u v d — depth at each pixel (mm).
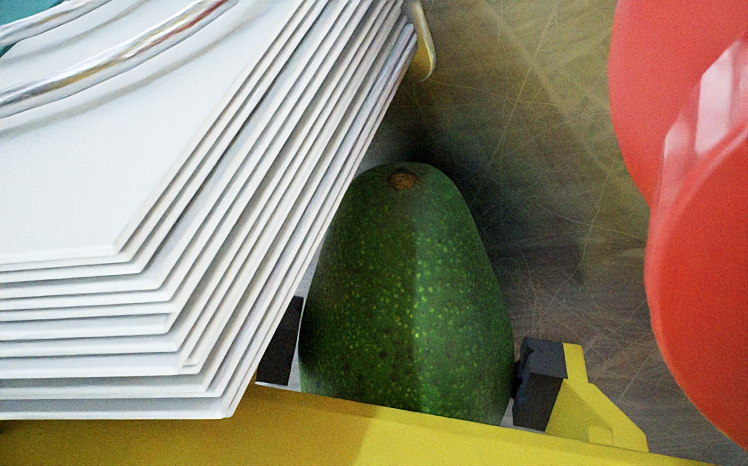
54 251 142
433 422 219
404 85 258
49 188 158
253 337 165
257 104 178
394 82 228
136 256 143
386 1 231
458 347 246
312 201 189
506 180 267
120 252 141
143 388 156
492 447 215
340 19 205
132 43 176
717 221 75
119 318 150
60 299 150
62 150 169
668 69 95
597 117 249
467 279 249
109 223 143
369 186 251
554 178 263
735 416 86
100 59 174
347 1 211
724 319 81
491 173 267
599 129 250
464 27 244
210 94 169
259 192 173
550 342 265
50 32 222
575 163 258
